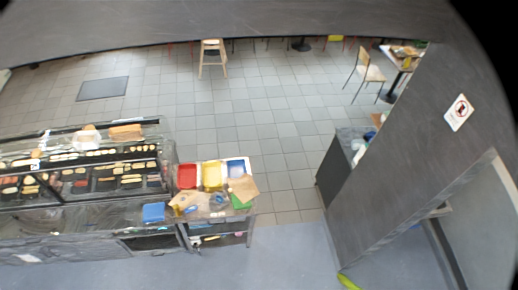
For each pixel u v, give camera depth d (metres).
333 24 1.065
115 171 2.087
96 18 0.940
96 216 2.129
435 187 1.334
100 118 3.958
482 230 2.130
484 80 0.925
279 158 3.510
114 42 1.040
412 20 1.045
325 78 4.438
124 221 2.104
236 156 3.534
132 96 4.216
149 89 4.302
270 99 4.135
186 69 4.584
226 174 2.278
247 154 3.550
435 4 0.959
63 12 0.892
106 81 4.453
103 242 2.256
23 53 0.997
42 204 2.125
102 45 1.042
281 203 3.150
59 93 4.337
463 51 1.005
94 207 2.173
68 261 2.619
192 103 4.098
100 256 2.561
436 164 1.311
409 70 3.395
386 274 2.687
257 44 5.020
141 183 2.290
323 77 4.452
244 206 2.098
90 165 1.923
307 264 2.763
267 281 2.675
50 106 4.160
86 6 0.892
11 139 1.864
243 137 3.712
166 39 1.062
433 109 1.280
